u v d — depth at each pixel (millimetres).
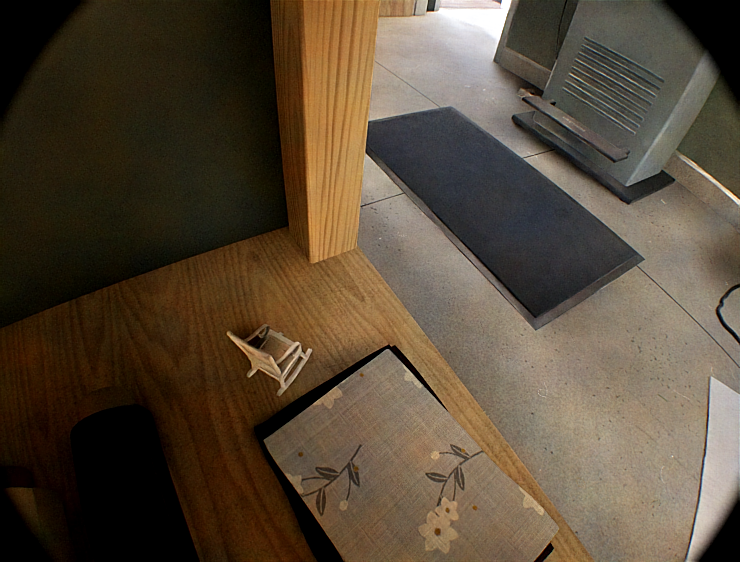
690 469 678
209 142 461
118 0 294
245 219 584
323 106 354
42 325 417
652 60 1003
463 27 2400
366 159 1222
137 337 424
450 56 1962
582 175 1324
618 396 773
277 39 337
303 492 314
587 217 1148
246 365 419
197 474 343
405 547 299
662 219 1221
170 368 406
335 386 384
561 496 635
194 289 475
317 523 325
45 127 337
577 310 913
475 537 308
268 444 335
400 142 1295
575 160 1334
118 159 411
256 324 453
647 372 818
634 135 1158
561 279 961
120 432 291
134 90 367
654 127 1089
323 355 437
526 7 1700
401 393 389
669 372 824
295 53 315
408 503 323
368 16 308
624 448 700
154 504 268
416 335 468
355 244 544
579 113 1300
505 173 1246
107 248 485
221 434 369
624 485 653
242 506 331
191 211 520
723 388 798
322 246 508
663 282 1017
